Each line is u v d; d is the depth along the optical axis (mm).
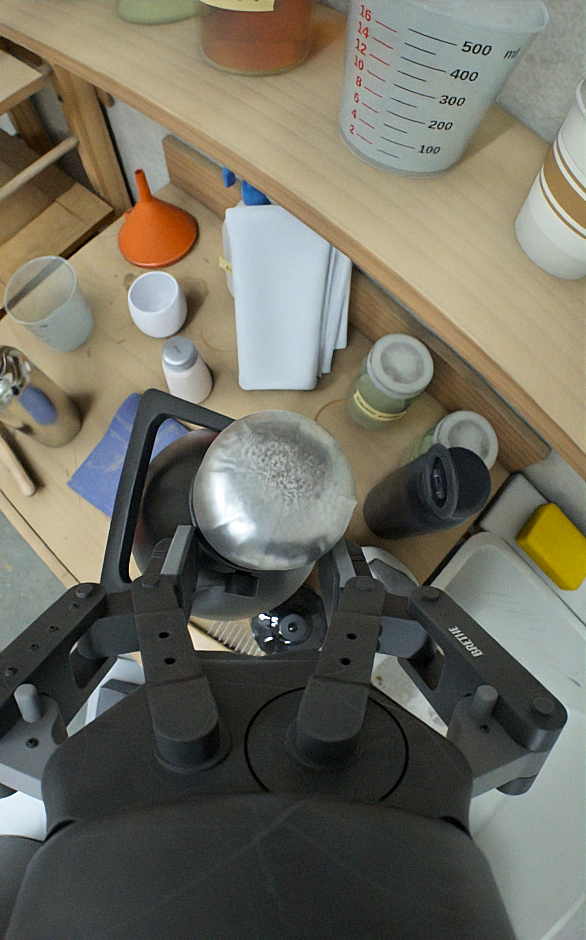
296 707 91
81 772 71
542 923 523
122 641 125
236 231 411
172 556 146
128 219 582
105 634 122
